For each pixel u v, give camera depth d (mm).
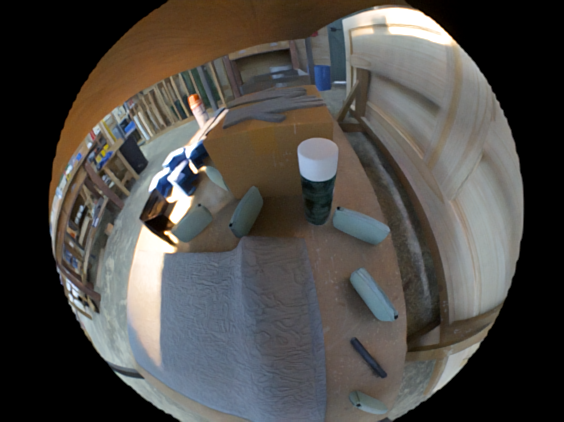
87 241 522
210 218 381
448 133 242
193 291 269
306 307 222
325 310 243
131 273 299
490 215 121
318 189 242
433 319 271
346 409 80
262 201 385
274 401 104
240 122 283
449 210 301
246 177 355
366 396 87
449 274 265
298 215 371
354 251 299
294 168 326
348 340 199
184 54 238
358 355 174
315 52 1453
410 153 483
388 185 642
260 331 189
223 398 114
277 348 176
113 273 553
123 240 715
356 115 887
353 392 108
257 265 229
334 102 1318
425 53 145
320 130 246
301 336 194
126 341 262
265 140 270
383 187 640
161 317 234
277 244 259
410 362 173
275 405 97
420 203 432
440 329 196
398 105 472
